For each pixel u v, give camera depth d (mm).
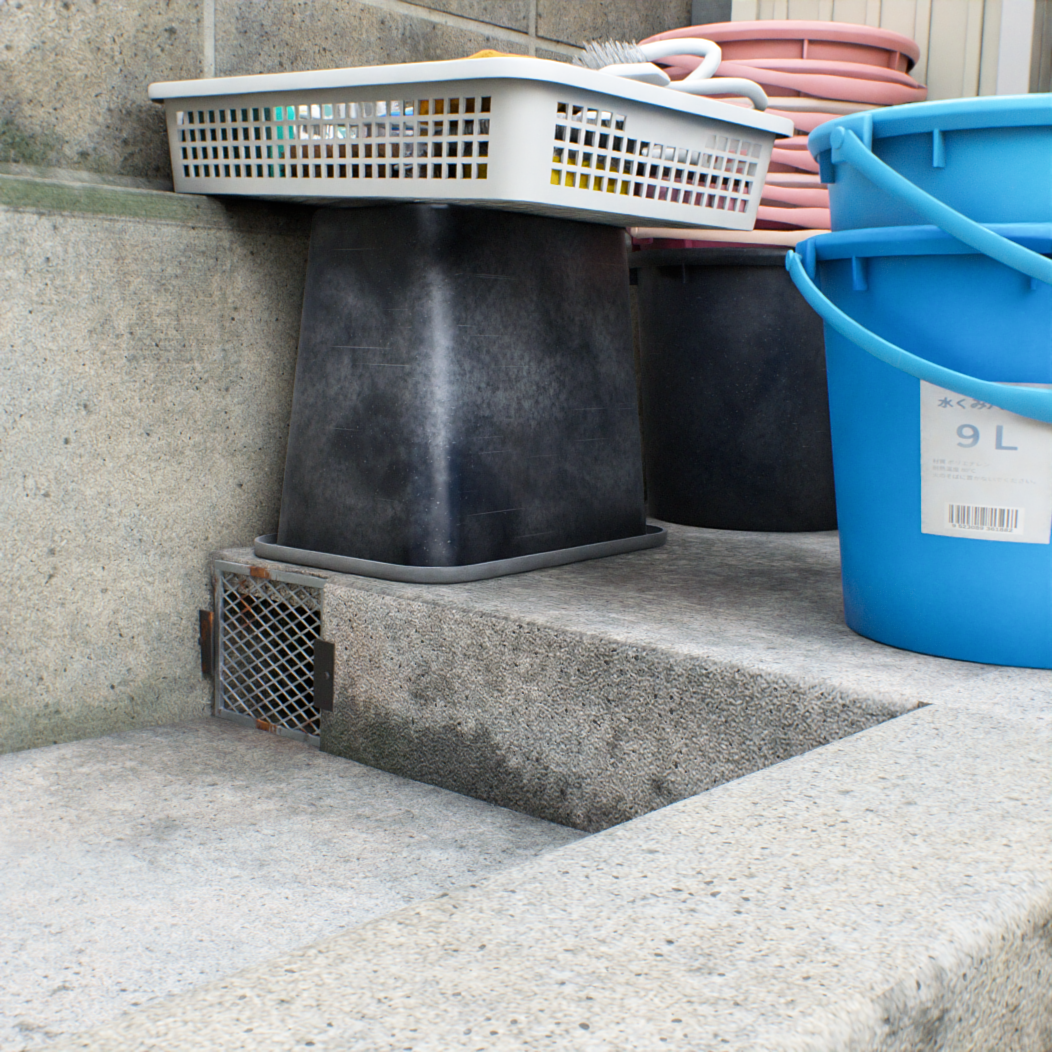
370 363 1010
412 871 764
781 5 1471
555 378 1078
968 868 465
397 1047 340
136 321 1039
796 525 1279
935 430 752
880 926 417
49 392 990
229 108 1052
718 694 764
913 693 697
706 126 978
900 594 790
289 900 719
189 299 1072
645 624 851
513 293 1036
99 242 1014
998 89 1318
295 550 1036
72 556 1008
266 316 1126
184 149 1122
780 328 1239
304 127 1061
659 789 795
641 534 1176
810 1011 363
